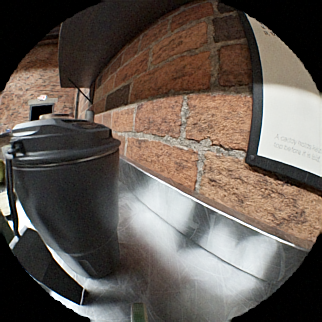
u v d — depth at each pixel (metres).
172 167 0.202
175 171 0.198
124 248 0.134
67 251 0.054
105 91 0.436
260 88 0.082
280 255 0.062
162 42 0.173
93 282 0.076
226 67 0.108
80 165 0.050
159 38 0.176
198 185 0.168
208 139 0.149
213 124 0.140
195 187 0.172
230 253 0.110
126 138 0.313
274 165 0.085
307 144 0.056
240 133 0.116
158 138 0.219
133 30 0.207
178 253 0.135
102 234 0.072
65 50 0.225
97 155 0.059
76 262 0.064
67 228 0.051
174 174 0.201
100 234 0.070
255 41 0.062
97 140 0.065
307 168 0.058
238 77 0.102
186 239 0.160
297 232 0.063
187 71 0.151
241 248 0.100
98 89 0.532
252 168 0.111
